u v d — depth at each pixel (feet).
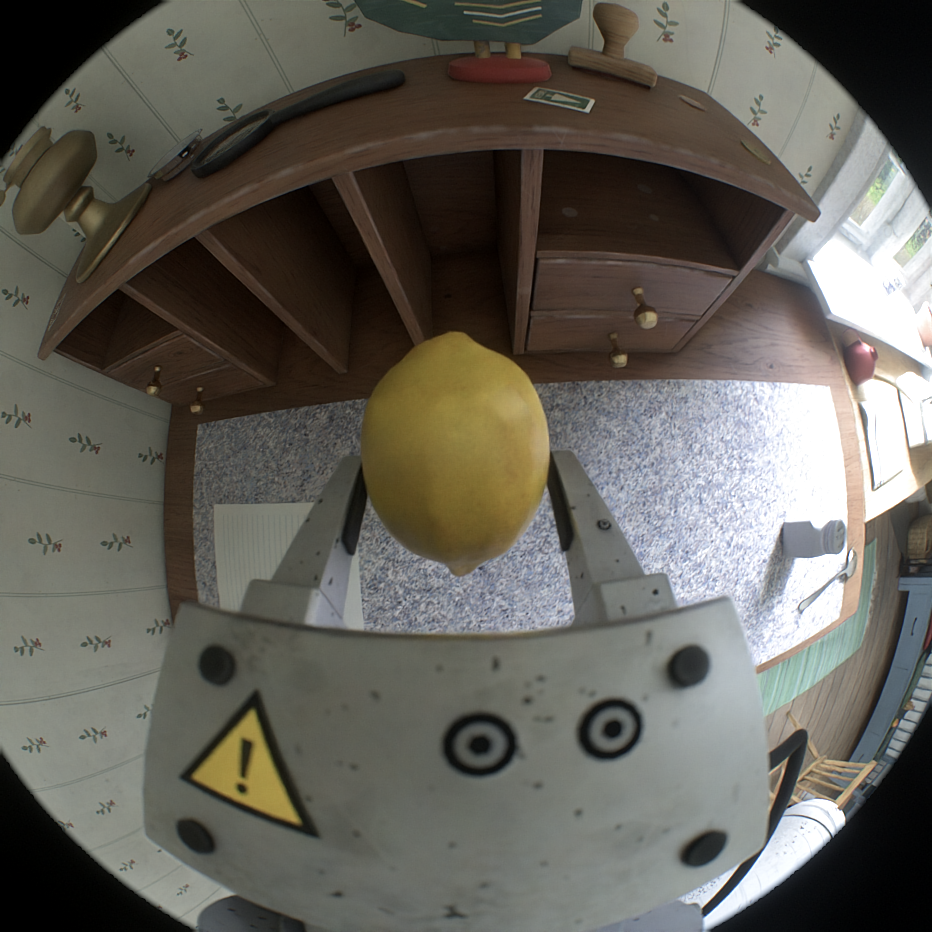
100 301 0.491
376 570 1.156
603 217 0.683
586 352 1.196
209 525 1.271
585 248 0.672
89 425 0.925
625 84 0.359
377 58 0.468
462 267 1.319
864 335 0.999
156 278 0.632
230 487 1.284
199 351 0.947
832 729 1.725
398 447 0.268
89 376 0.904
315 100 0.389
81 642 0.662
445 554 0.291
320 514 0.291
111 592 0.941
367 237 0.619
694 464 1.074
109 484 1.042
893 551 2.225
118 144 0.350
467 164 0.869
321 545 0.263
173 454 1.368
